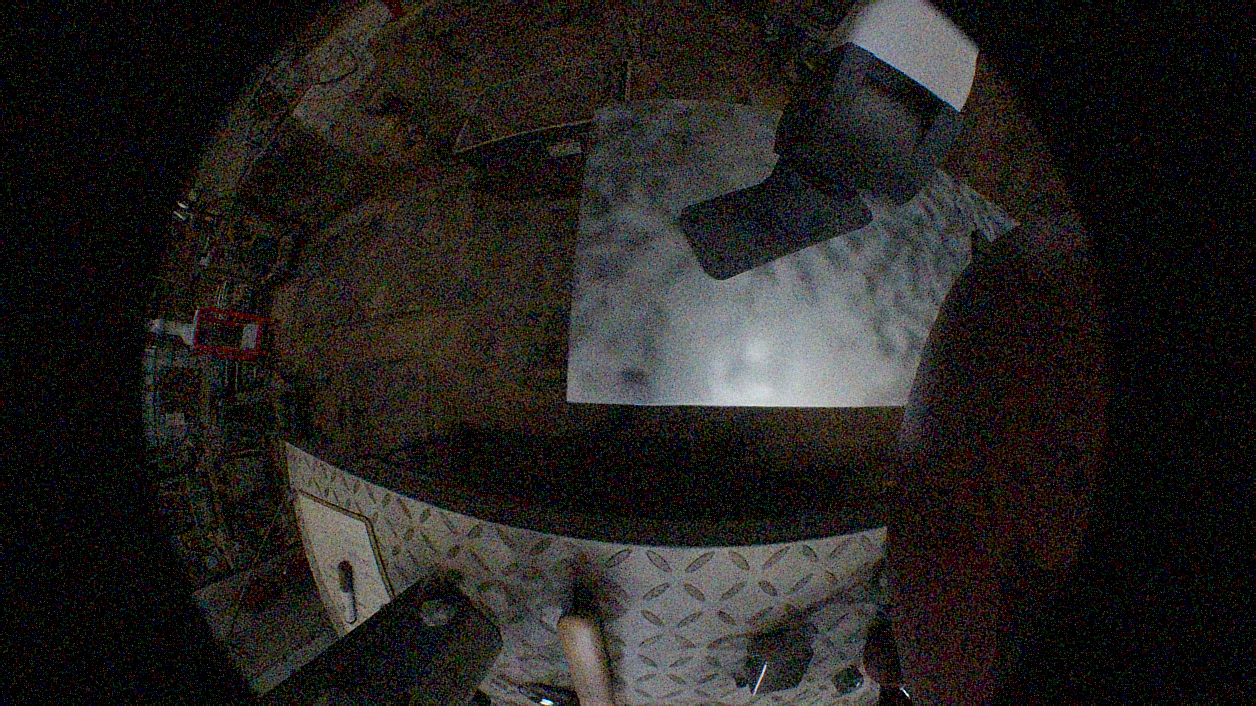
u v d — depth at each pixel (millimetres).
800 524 177
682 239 200
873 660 108
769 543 157
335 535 193
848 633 141
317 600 241
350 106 682
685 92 1040
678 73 1048
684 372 197
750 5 921
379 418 1149
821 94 66
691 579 160
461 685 106
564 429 1042
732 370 193
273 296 1443
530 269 1074
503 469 1065
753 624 153
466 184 1139
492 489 589
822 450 937
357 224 1251
